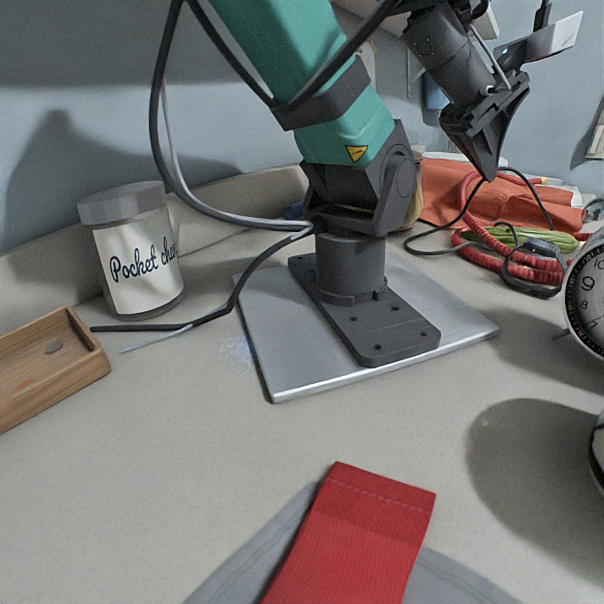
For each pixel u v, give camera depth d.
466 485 0.151
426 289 0.324
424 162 0.744
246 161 0.549
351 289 0.280
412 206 0.474
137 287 0.301
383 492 0.147
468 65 0.277
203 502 0.156
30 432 0.192
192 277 0.404
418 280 0.342
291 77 0.181
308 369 0.234
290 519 0.146
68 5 0.277
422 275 0.351
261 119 0.545
